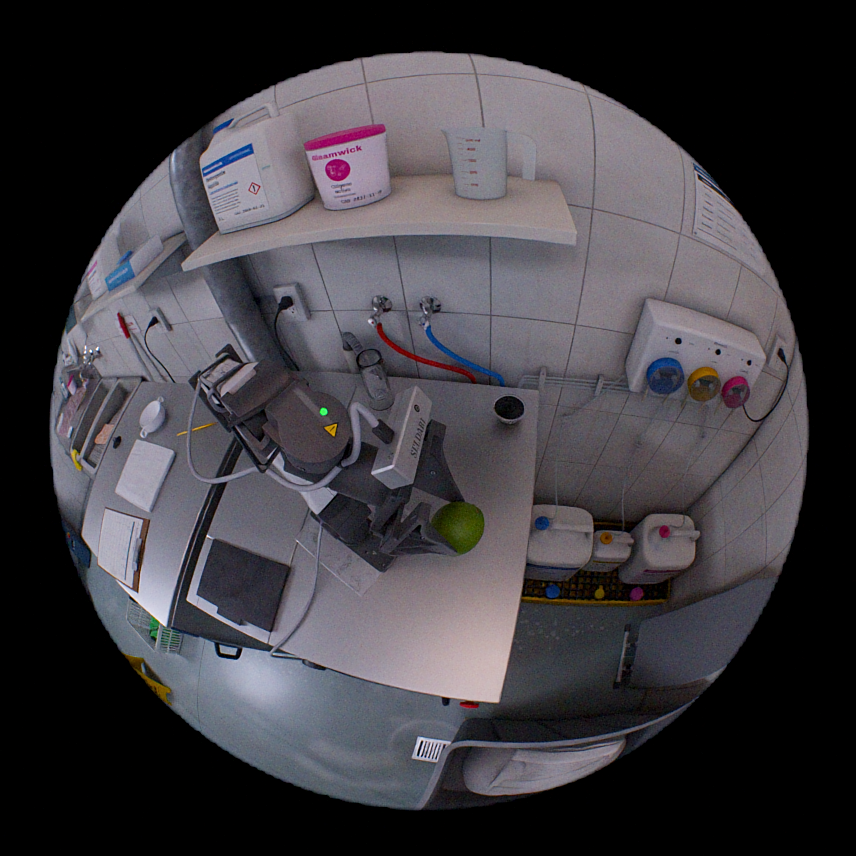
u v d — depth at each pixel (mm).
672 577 1349
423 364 1007
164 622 582
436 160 530
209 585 636
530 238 393
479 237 660
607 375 880
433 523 420
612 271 638
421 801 467
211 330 1044
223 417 517
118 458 895
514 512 694
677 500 1316
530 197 447
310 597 624
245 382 367
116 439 939
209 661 1385
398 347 912
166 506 773
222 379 374
